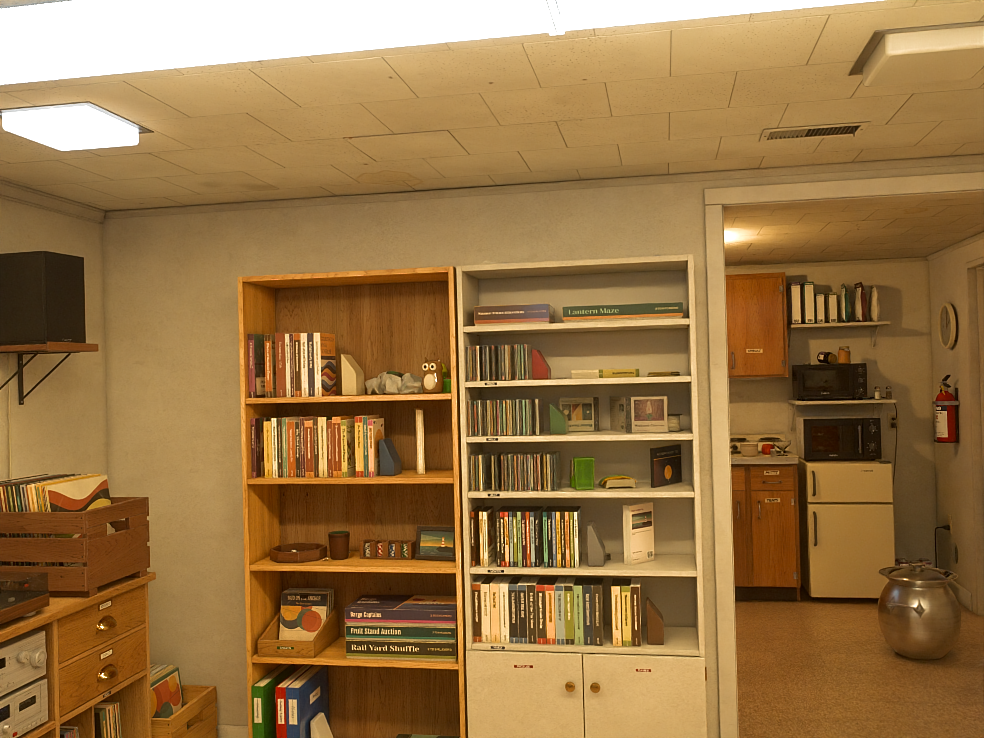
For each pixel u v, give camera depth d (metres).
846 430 5.849
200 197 3.545
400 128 2.638
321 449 3.322
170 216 3.733
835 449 5.861
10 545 2.923
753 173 3.302
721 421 3.314
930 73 2.126
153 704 3.435
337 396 3.274
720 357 3.316
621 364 3.368
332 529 3.570
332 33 1.714
